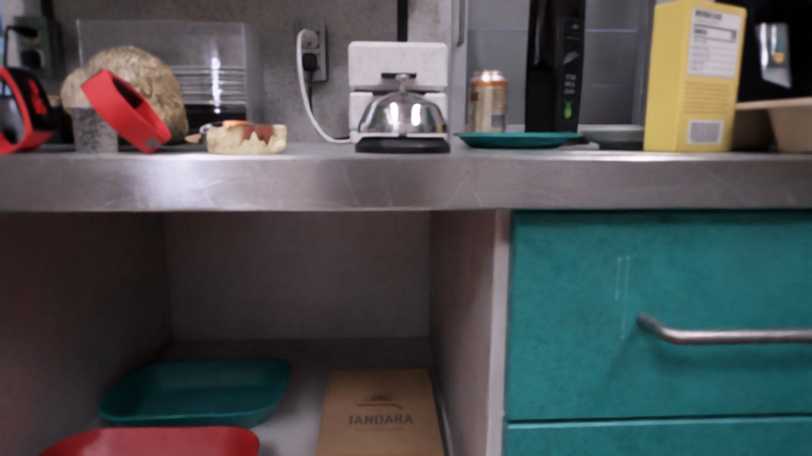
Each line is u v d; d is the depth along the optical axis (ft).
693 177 1.259
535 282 1.346
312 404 2.586
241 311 3.372
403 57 1.868
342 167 1.209
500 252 1.402
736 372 1.422
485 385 1.535
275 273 3.340
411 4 3.141
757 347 1.413
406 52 1.865
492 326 1.441
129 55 1.572
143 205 1.200
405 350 3.236
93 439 2.083
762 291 1.385
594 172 1.243
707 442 1.456
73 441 2.049
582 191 1.250
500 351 1.452
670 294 1.372
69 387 2.259
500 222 1.387
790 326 1.407
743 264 1.368
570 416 1.419
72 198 1.189
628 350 1.394
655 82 1.571
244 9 3.096
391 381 2.502
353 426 2.116
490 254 1.455
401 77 1.431
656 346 1.396
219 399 2.618
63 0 3.034
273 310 3.382
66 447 2.024
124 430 2.106
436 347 2.970
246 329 3.395
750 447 1.466
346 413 2.214
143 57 1.610
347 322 3.423
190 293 3.333
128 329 2.782
